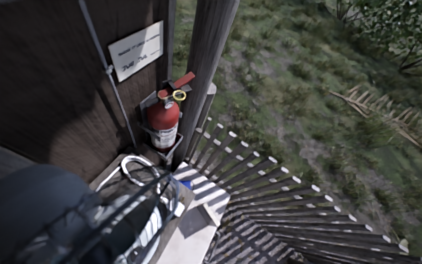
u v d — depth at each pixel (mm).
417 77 4898
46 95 209
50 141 253
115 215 112
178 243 848
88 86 257
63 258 88
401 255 762
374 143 2642
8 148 216
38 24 164
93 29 199
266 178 910
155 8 287
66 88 227
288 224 1205
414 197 2300
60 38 187
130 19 255
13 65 165
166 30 349
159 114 393
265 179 923
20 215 147
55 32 180
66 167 317
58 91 220
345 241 928
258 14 4328
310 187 757
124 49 270
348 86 3606
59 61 200
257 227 1645
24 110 197
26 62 173
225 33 396
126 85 336
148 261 350
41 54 180
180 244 847
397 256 773
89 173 401
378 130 2972
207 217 854
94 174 425
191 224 907
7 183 162
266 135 2226
